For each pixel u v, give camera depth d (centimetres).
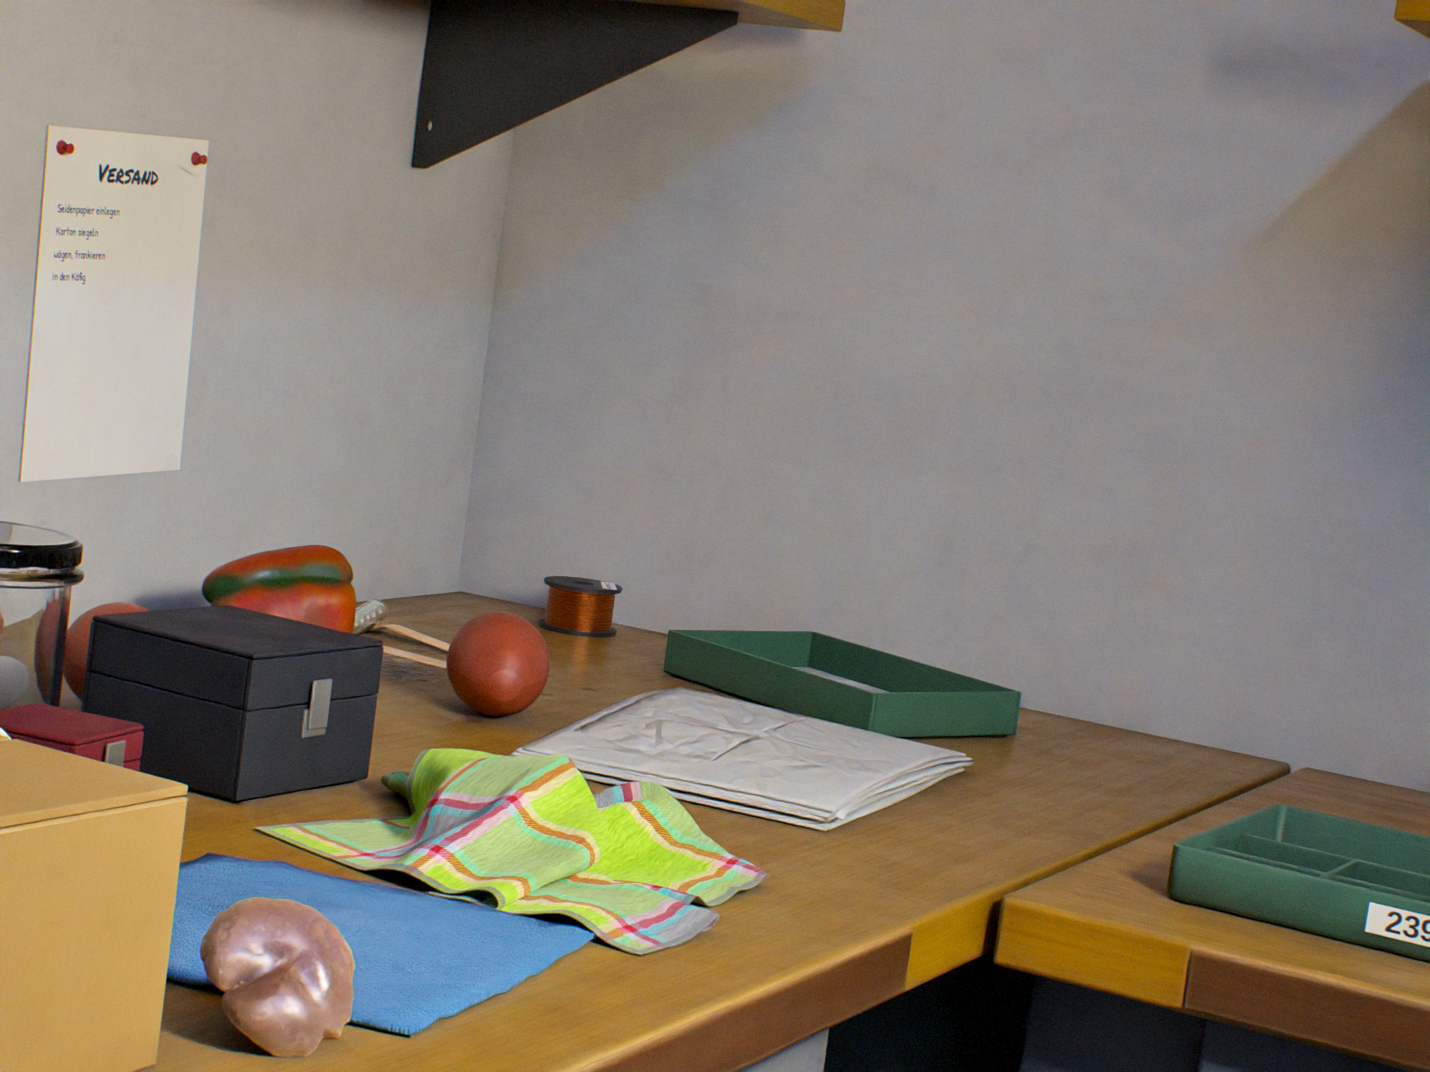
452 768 126.5
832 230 192.2
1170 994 126.0
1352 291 175.9
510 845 118.9
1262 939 127.6
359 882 114.6
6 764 87.4
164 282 170.4
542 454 203.6
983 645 188.4
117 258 166.0
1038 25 184.7
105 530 169.6
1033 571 186.5
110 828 84.9
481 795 122.6
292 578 161.2
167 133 168.4
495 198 202.9
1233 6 178.7
